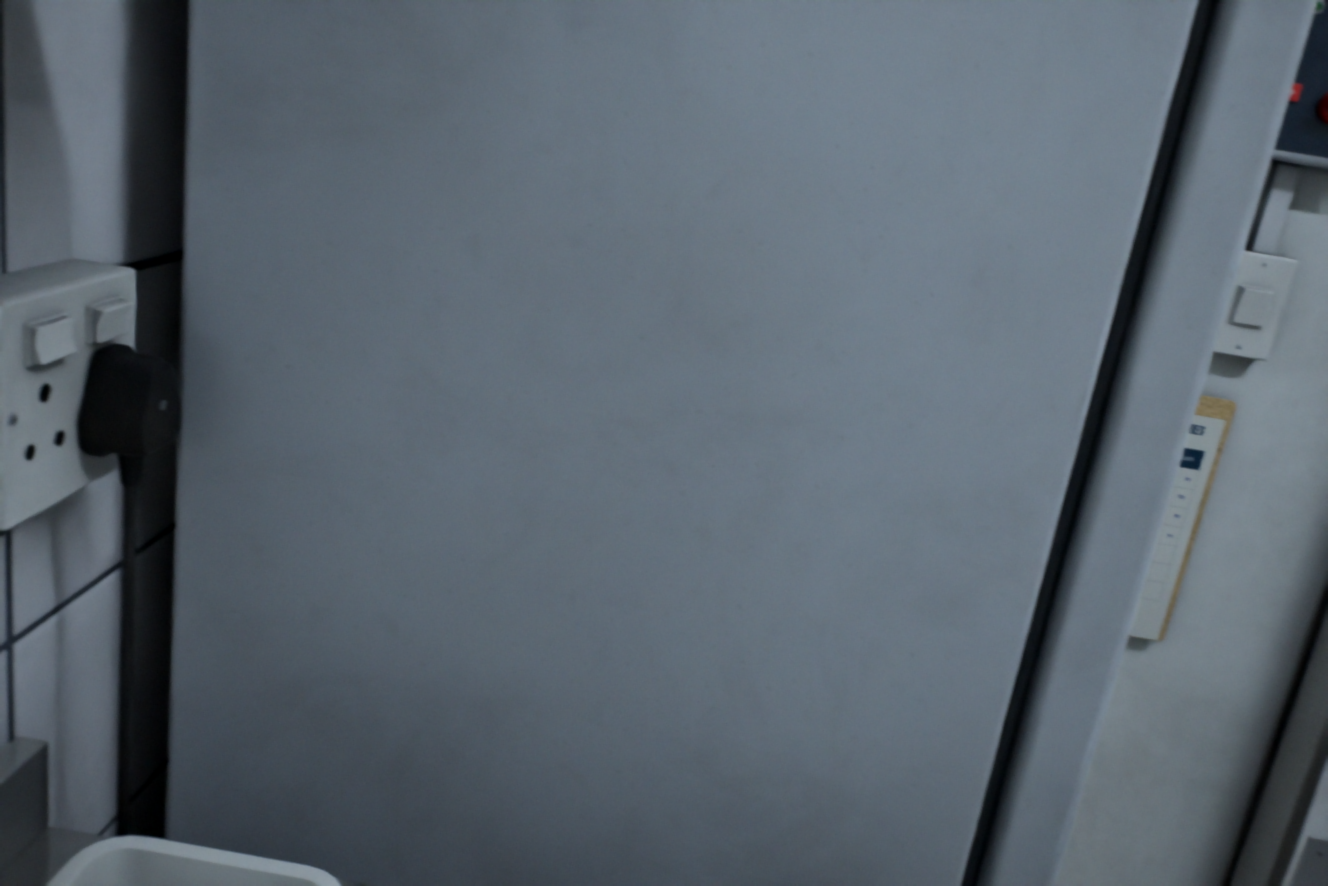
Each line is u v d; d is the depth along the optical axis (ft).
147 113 2.335
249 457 2.351
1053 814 2.444
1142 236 2.137
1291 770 4.644
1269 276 4.214
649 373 2.239
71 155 2.099
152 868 2.086
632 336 2.221
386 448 2.324
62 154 2.072
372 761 2.532
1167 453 2.208
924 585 2.320
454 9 2.077
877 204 2.118
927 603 2.331
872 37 2.038
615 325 2.218
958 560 2.300
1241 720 4.802
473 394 2.278
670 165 2.125
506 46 2.088
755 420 2.250
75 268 2.074
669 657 2.408
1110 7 1.996
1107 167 2.070
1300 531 4.557
